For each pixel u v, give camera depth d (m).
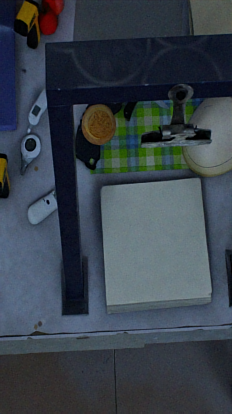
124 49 1.580
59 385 2.945
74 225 1.967
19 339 2.285
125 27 2.588
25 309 2.294
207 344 2.989
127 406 2.919
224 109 2.354
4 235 2.366
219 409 2.913
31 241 2.359
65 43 1.585
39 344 2.353
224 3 2.553
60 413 2.912
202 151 2.363
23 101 2.506
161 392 2.934
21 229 2.371
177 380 2.948
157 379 2.949
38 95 2.513
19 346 2.356
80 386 2.943
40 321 2.283
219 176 2.421
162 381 2.947
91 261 2.338
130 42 1.585
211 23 2.530
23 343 2.341
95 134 2.428
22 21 2.413
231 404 2.919
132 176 2.423
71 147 1.706
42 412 2.914
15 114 2.464
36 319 2.285
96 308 2.294
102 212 2.344
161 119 2.482
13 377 2.955
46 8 2.561
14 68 2.479
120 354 2.980
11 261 2.340
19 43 2.573
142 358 2.974
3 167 2.274
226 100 2.365
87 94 1.568
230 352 2.979
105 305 2.296
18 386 2.944
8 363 2.972
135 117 2.485
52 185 2.415
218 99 2.374
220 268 2.329
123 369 2.962
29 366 2.968
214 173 2.401
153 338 2.363
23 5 2.443
